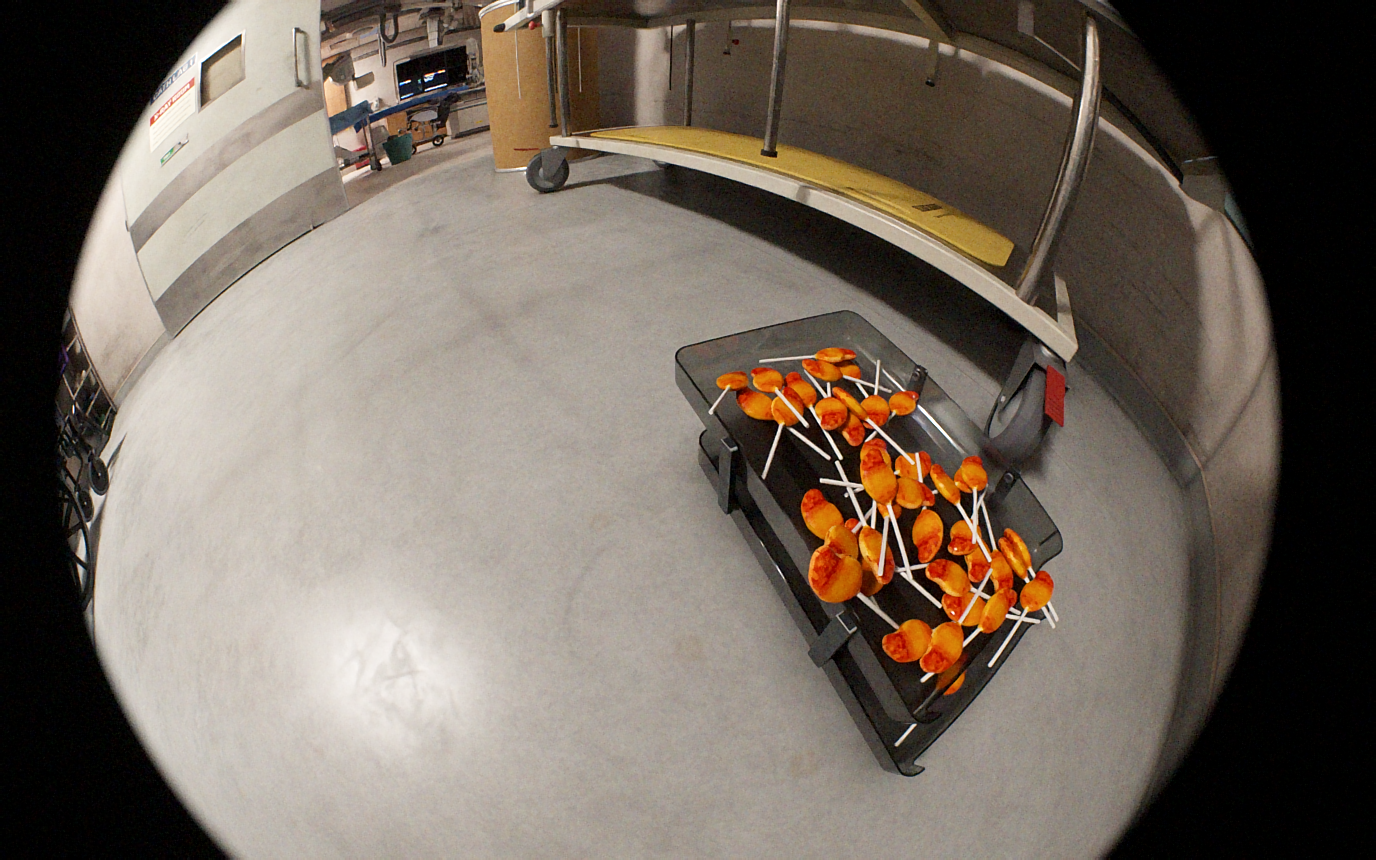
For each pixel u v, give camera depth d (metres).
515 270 0.695
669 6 0.717
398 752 0.190
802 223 0.930
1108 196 0.335
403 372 0.495
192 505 0.288
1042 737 0.164
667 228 0.838
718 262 0.717
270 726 0.149
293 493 0.344
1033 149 0.460
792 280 0.683
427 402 0.454
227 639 0.189
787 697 0.252
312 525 0.321
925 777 0.182
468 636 0.275
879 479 0.273
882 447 0.326
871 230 0.460
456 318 0.585
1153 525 0.294
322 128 1.021
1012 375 0.375
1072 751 0.130
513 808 0.179
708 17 0.772
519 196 1.095
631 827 0.179
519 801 0.184
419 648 0.260
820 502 0.288
